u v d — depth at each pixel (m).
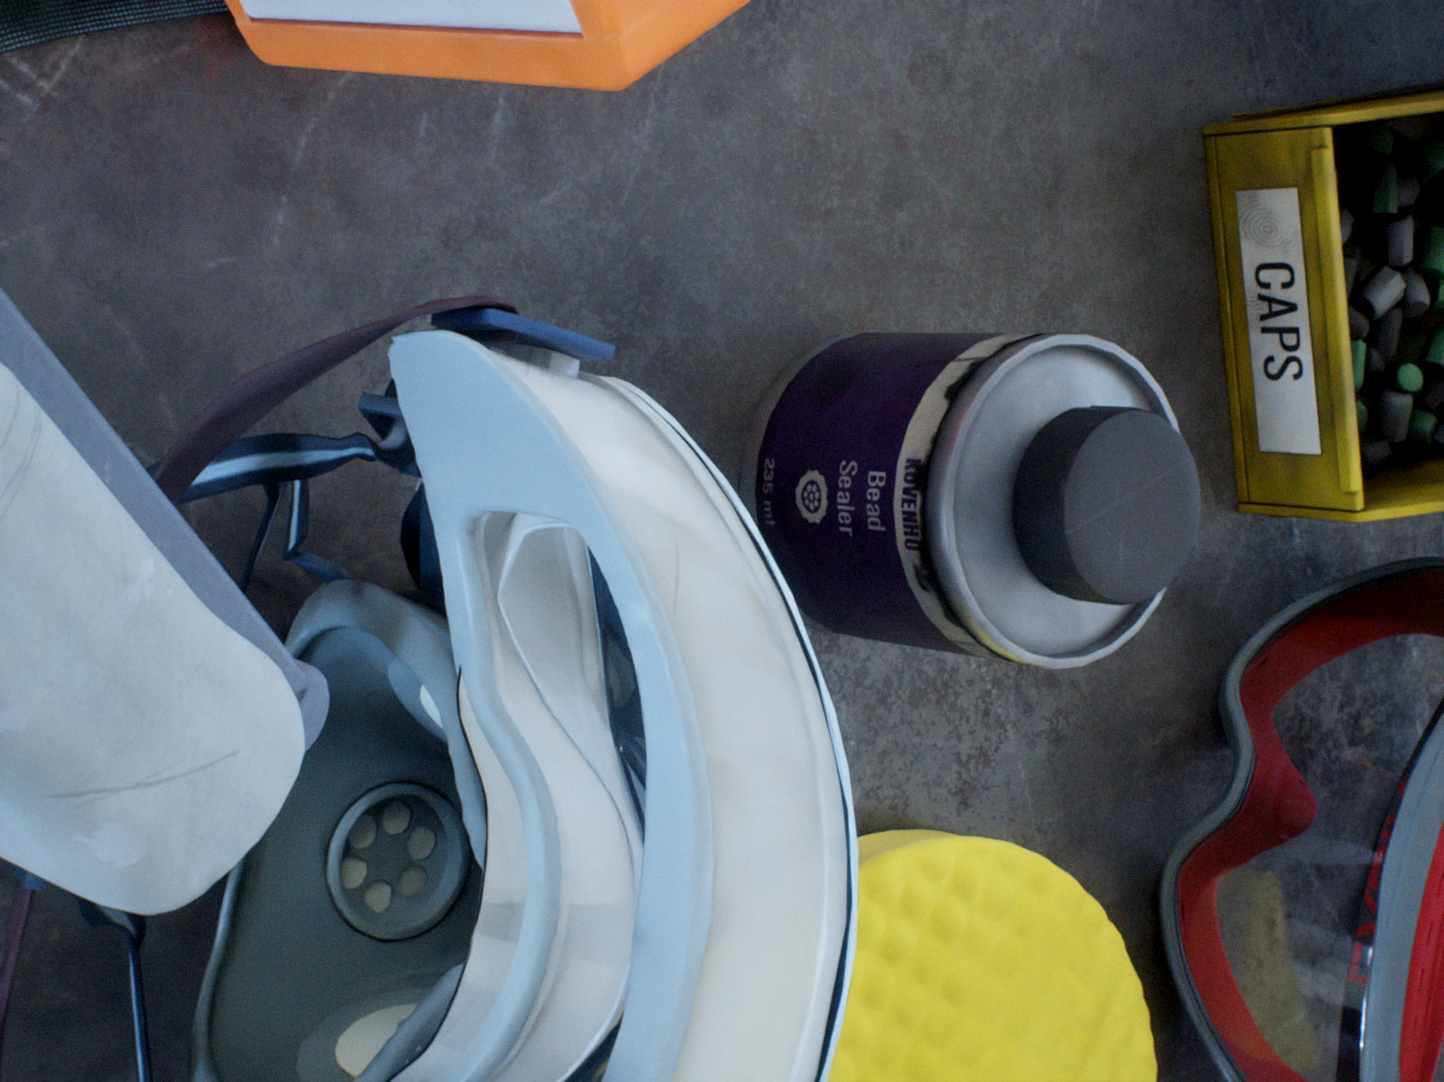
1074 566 0.514
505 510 0.402
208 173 0.496
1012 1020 0.605
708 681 0.382
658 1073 0.371
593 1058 0.434
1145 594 0.526
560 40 0.409
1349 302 0.682
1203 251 0.661
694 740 0.374
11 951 0.393
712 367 0.571
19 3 0.470
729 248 0.571
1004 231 0.620
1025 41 0.620
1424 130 0.696
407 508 0.487
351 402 0.517
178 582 0.094
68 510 0.086
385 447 0.419
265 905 0.492
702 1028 0.375
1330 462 0.645
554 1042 0.415
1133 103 0.643
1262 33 0.669
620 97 0.551
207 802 0.099
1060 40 0.627
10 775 0.092
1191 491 0.532
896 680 0.609
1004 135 0.618
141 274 0.489
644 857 0.383
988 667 0.626
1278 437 0.658
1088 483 0.514
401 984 0.507
